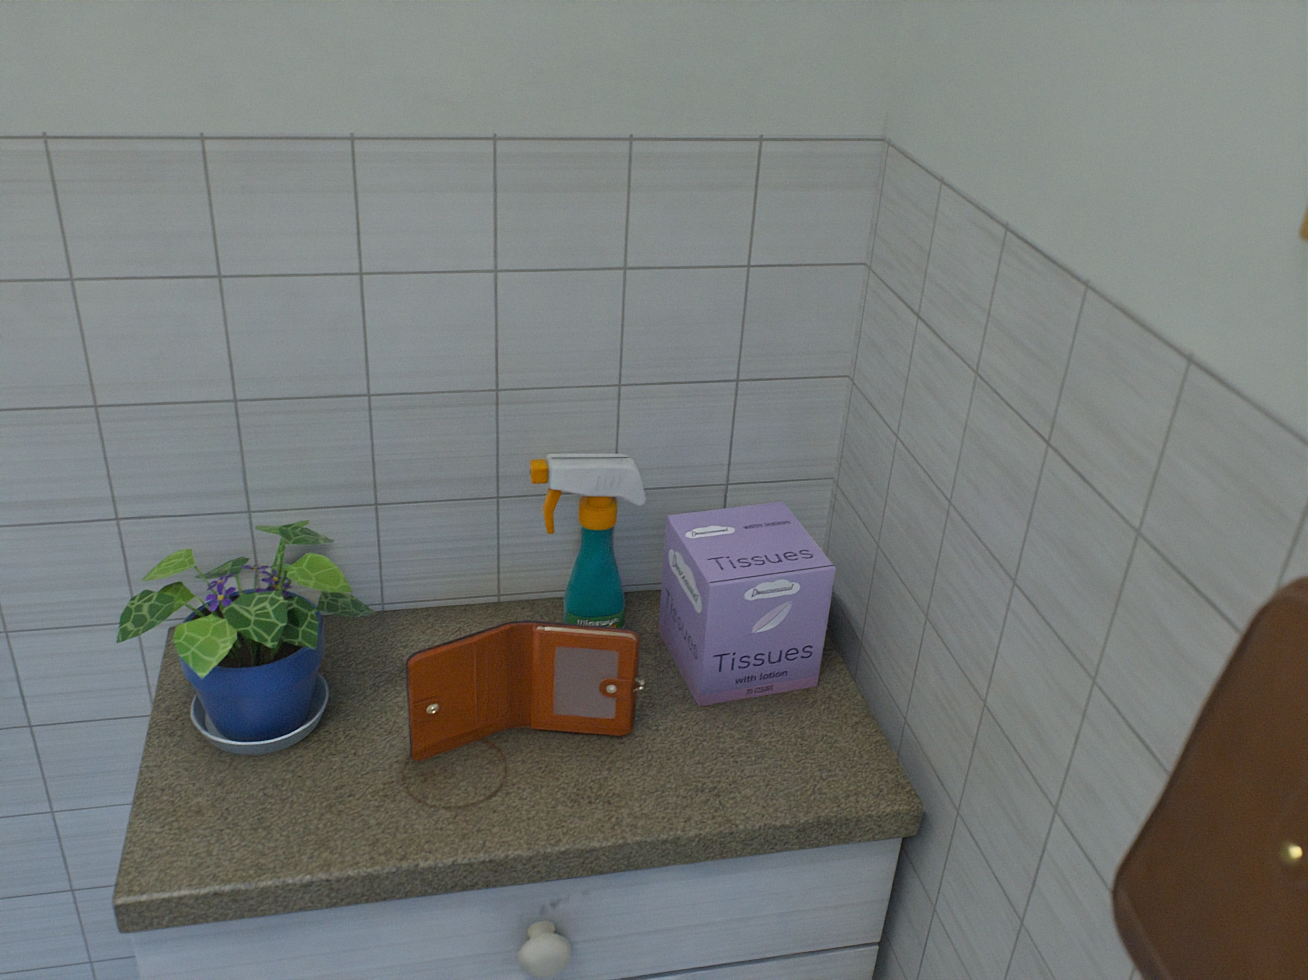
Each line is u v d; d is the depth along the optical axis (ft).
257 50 2.917
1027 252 2.646
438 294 3.313
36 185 2.965
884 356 3.434
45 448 3.299
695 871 3.209
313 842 2.945
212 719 3.195
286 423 3.408
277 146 3.036
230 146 3.013
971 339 2.920
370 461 3.520
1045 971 2.746
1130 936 1.762
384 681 3.474
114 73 2.878
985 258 2.830
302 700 3.208
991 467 2.859
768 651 3.432
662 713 3.423
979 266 2.861
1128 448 2.325
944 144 3.001
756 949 3.421
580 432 3.616
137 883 2.809
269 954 3.037
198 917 2.838
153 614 3.006
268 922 2.982
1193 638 2.166
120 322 3.172
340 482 3.534
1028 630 2.734
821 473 3.869
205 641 2.921
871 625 3.643
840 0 3.144
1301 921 1.405
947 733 3.173
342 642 3.617
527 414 3.550
